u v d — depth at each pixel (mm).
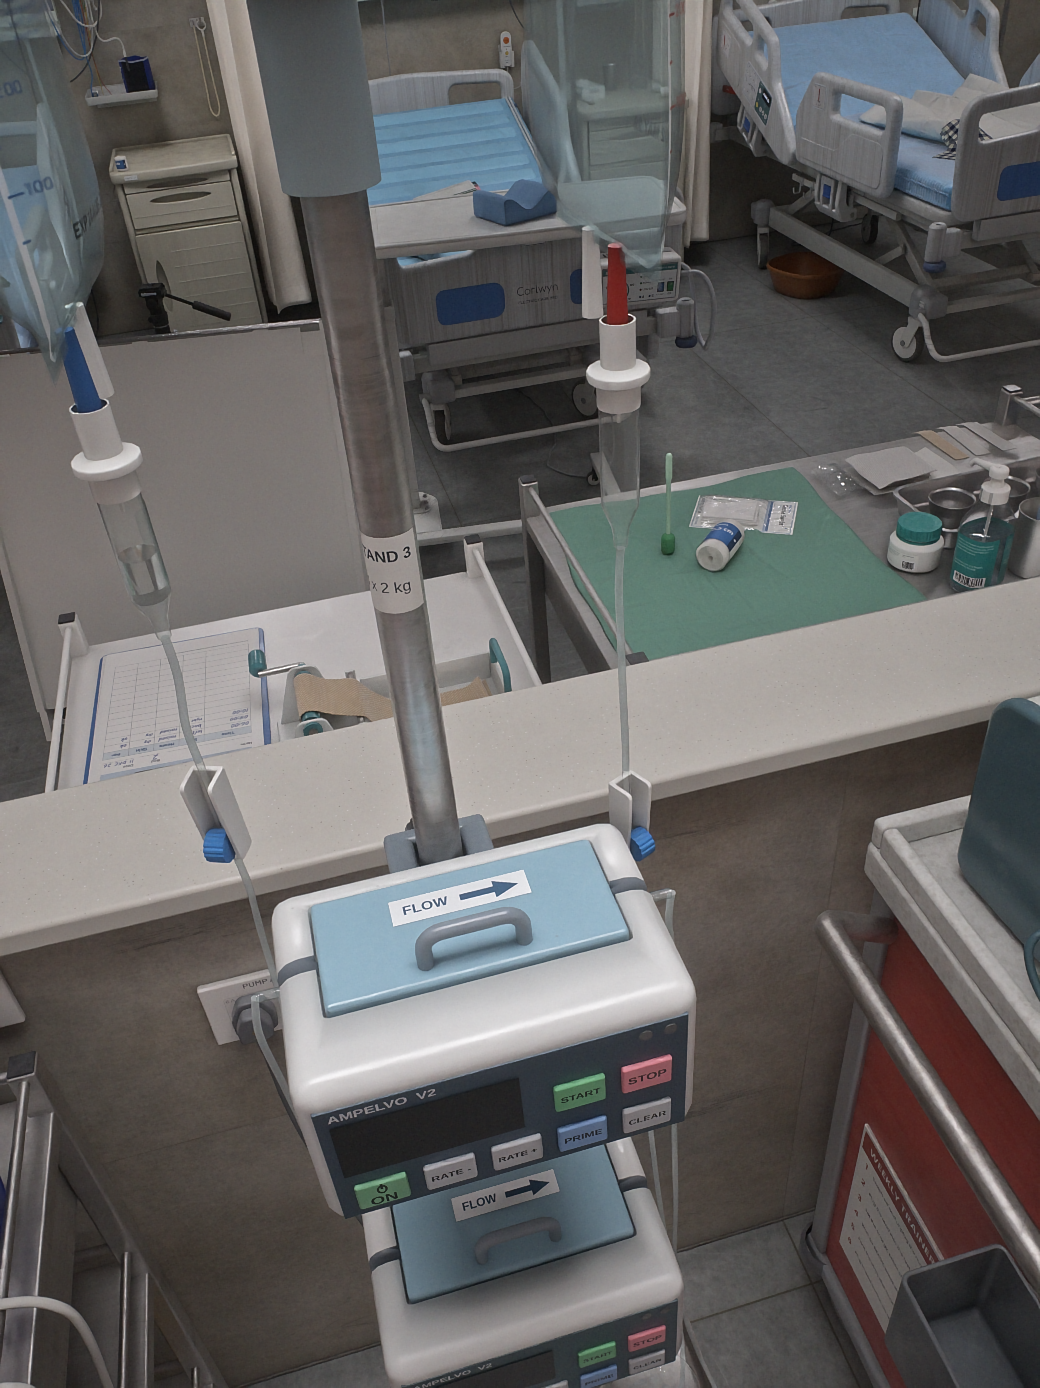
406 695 539
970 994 908
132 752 1354
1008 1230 768
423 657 528
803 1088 1475
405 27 4745
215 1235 1321
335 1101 477
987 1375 964
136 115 4680
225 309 4720
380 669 1463
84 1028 1061
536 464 3776
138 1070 1115
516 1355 666
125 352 2336
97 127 4669
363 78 382
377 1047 488
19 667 3021
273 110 382
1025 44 5466
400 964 518
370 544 489
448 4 4736
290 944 538
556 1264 691
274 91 377
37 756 2708
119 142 4721
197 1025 1099
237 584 2515
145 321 5166
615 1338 688
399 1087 482
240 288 4685
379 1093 481
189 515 2457
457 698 1362
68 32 4454
